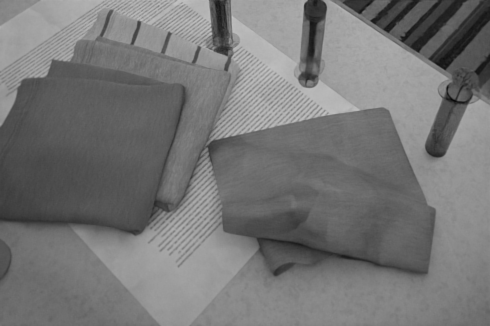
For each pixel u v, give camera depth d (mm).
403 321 566
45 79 695
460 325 566
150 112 653
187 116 662
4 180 622
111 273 585
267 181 625
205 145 672
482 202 641
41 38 758
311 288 582
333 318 566
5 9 786
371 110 702
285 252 579
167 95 659
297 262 573
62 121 650
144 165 613
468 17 1790
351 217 577
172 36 741
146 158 617
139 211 596
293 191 586
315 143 676
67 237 605
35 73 725
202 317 563
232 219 559
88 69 698
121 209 597
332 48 762
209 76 694
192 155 634
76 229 610
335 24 787
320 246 571
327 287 583
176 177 621
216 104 673
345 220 574
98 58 719
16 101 694
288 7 803
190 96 680
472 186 652
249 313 566
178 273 586
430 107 712
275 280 585
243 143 665
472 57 1698
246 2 806
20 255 593
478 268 598
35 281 578
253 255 599
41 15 781
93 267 588
